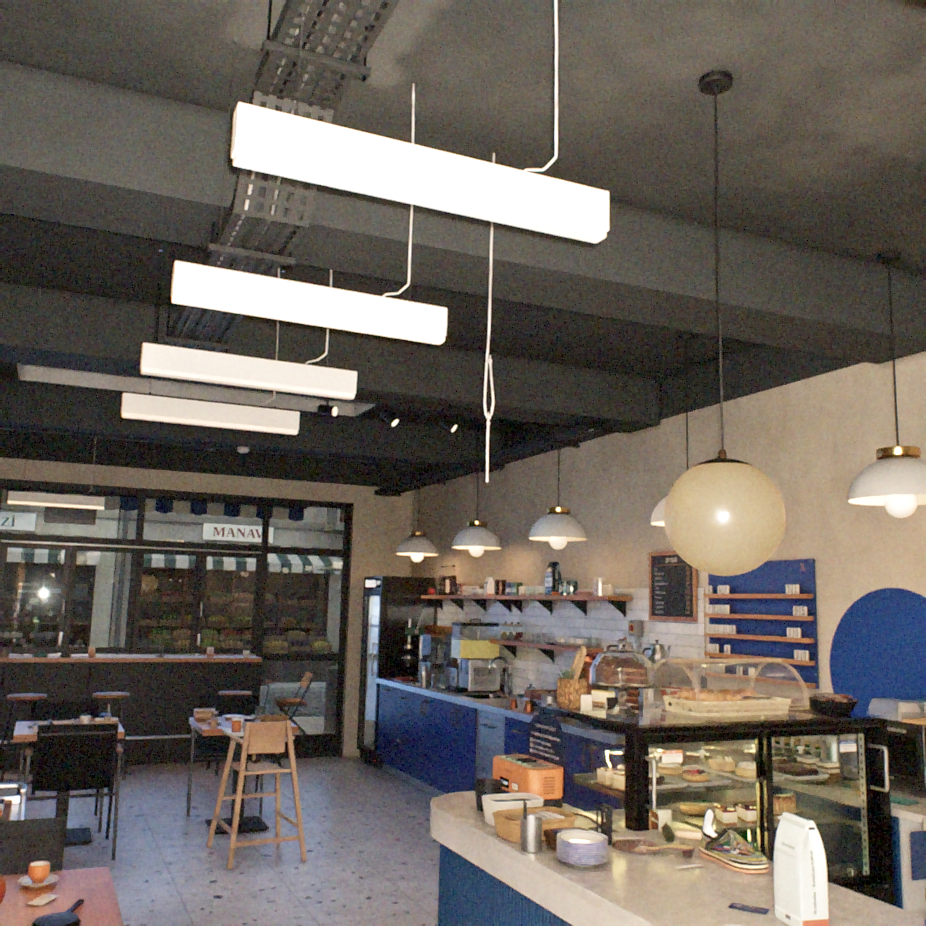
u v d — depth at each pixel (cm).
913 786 391.2
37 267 459.5
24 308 484.9
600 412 623.2
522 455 746.8
